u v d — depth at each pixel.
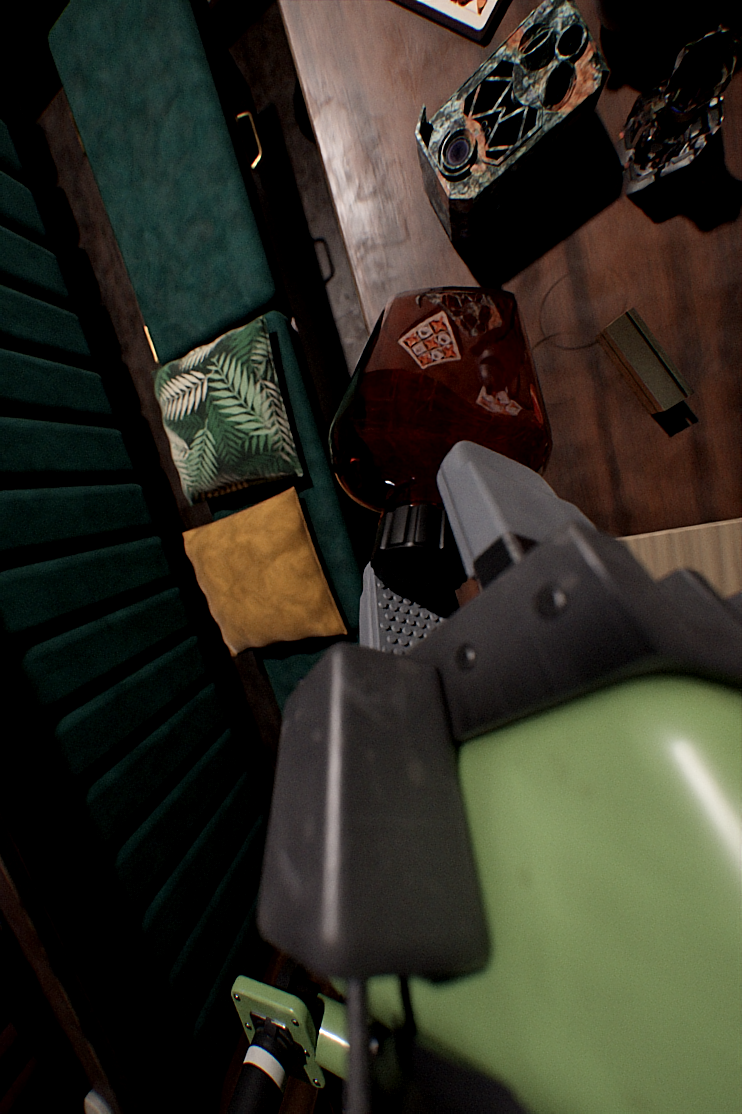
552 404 0.365
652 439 0.343
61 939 0.530
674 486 0.345
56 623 0.665
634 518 0.362
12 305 0.719
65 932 0.577
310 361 0.843
